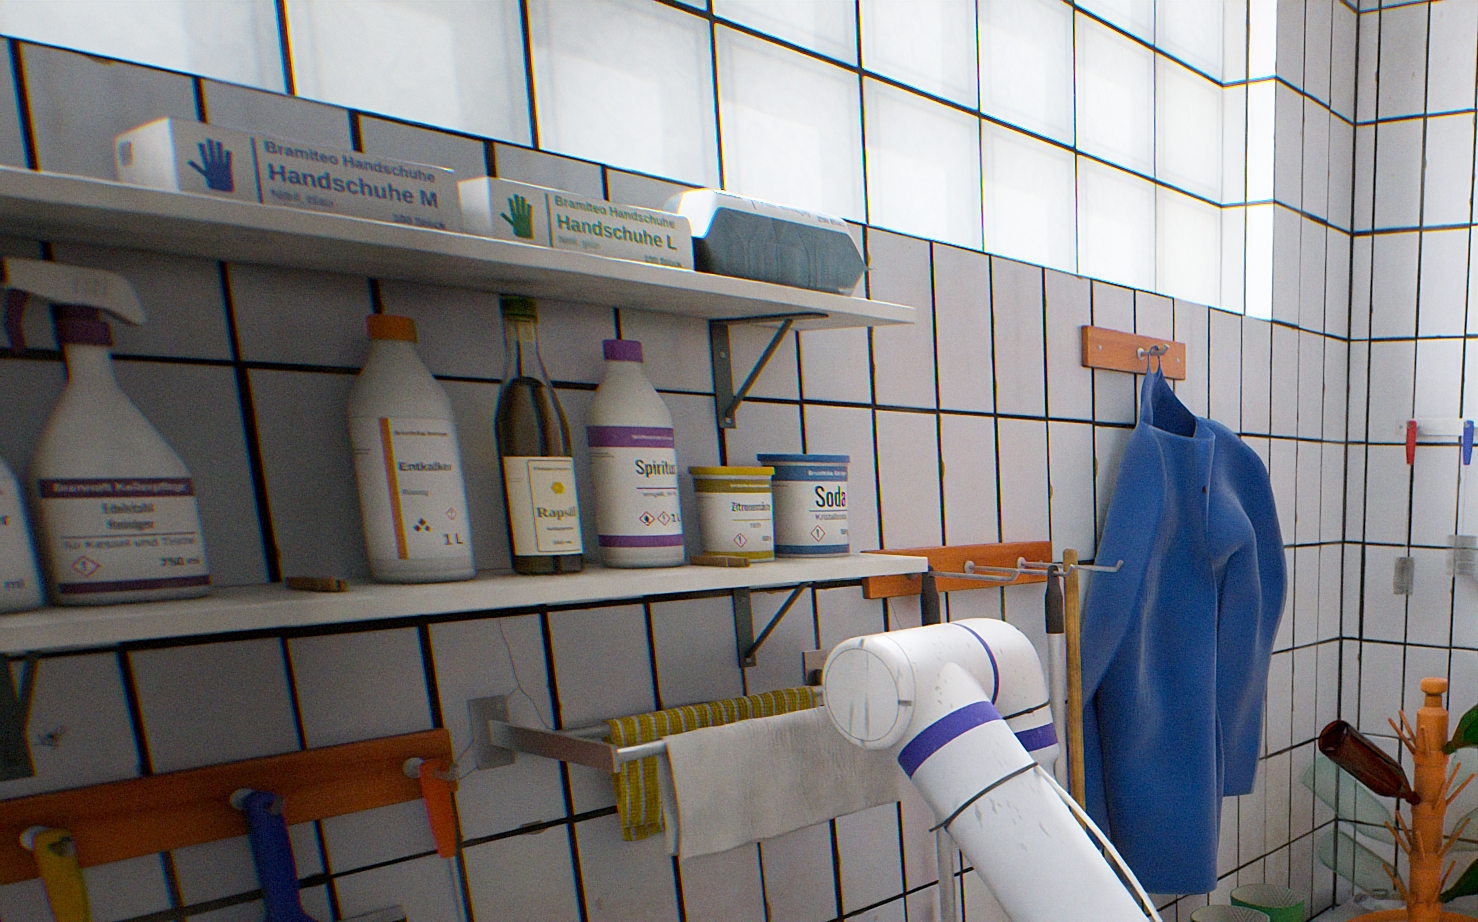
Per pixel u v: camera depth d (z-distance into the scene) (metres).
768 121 1.605
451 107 1.260
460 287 1.173
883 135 1.776
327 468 1.106
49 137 0.894
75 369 0.862
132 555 0.894
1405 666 3.037
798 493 1.442
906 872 1.860
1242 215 2.574
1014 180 2.029
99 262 0.935
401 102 1.216
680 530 1.308
